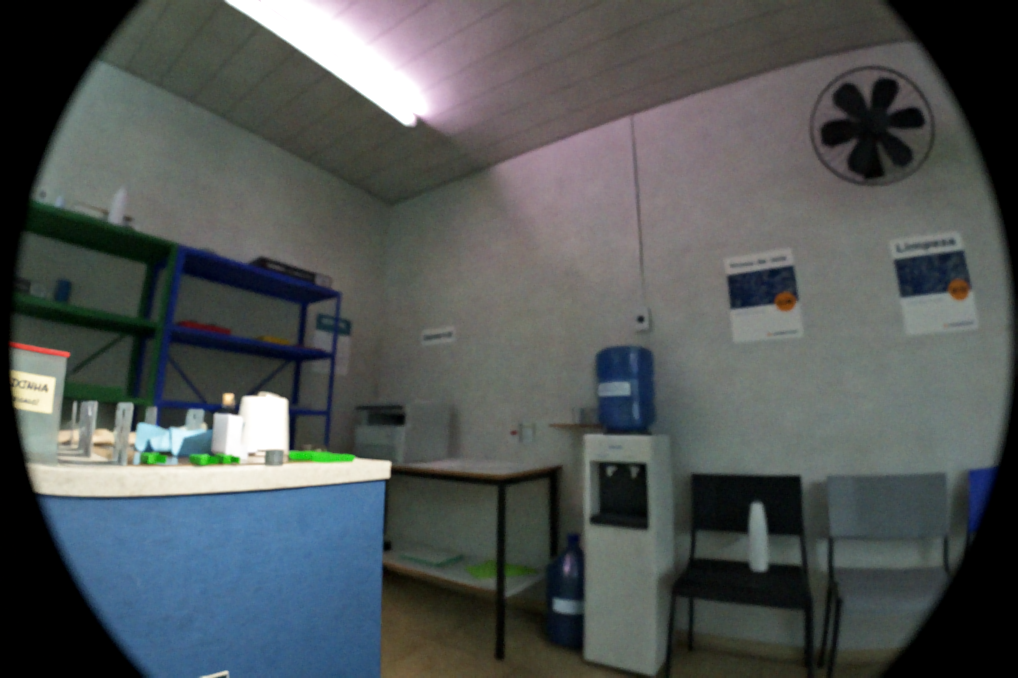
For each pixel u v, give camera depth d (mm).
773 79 2066
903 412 1568
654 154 2370
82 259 1799
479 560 2384
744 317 1977
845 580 1391
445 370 2931
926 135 1491
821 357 1775
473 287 2925
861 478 1577
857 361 1695
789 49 1922
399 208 3515
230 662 447
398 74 2191
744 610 1749
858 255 1752
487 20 1870
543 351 2538
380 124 2588
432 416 2558
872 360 1664
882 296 1678
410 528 2856
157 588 400
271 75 2143
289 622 519
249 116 2451
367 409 2506
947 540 1317
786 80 2028
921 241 1614
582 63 2118
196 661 415
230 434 588
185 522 438
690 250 2173
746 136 2104
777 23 1782
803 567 1566
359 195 3316
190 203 2268
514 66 2147
